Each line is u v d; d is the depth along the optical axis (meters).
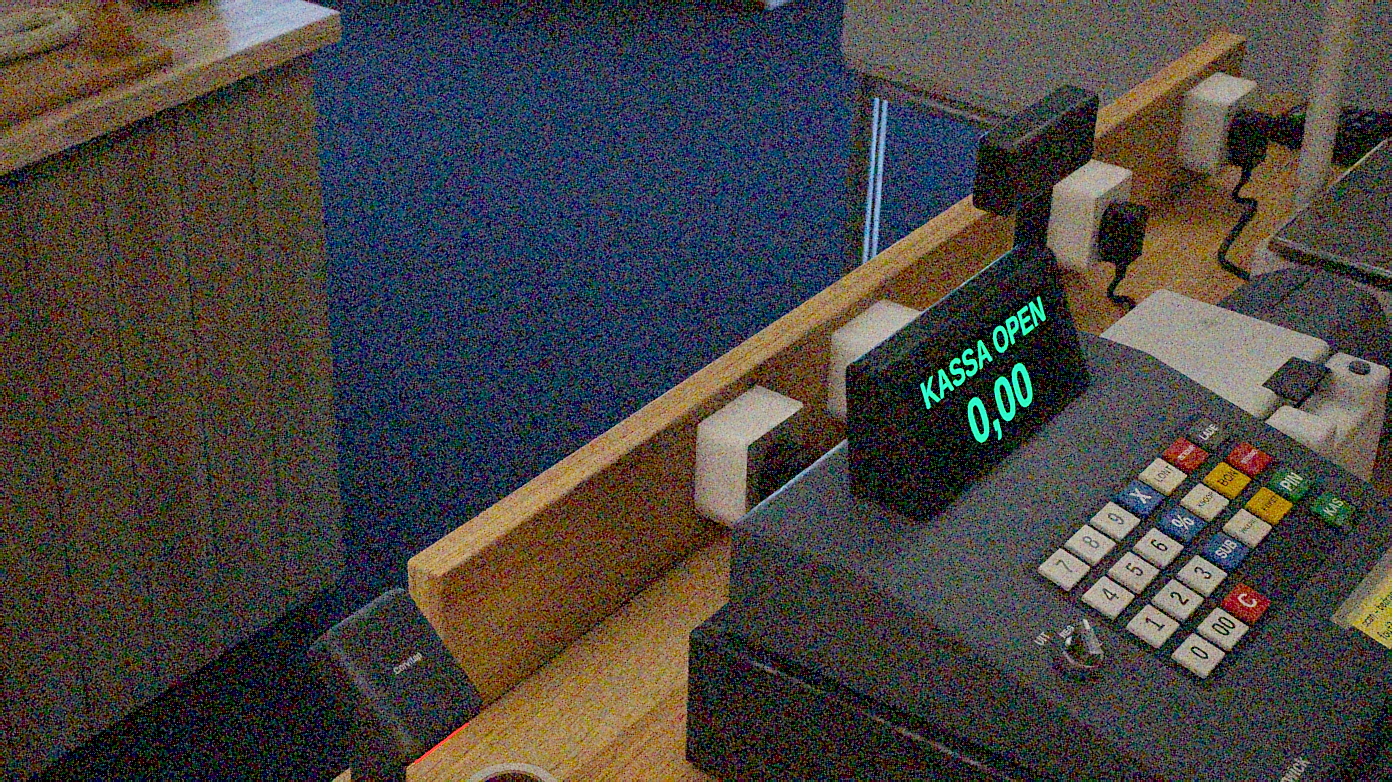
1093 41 2.651
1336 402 1.599
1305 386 1.572
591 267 4.020
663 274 4.004
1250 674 1.265
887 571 1.265
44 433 2.583
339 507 3.073
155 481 2.760
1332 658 1.291
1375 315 1.751
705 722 1.376
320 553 3.072
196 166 2.645
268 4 2.733
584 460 1.480
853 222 3.002
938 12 2.767
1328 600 1.332
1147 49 2.611
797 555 1.287
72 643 2.731
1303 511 1.394
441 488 3.376
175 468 2.781
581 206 4.237
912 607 1.251
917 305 1.780
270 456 2.921
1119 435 1.415
